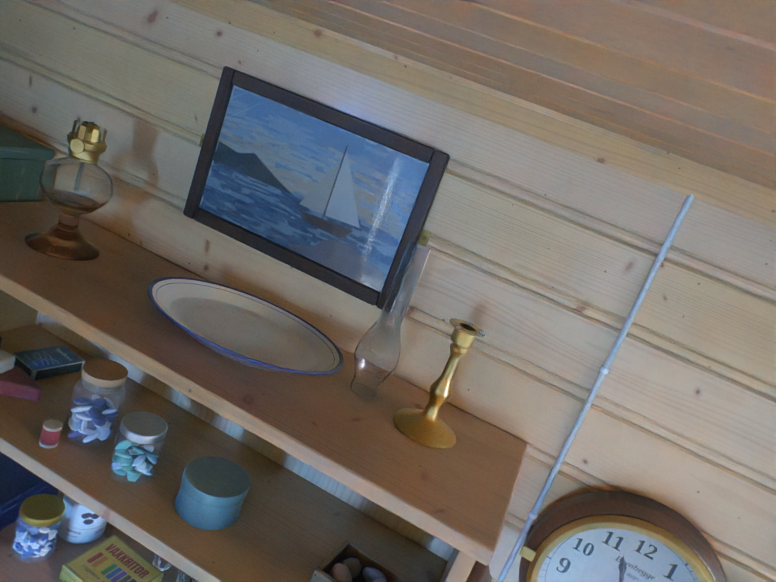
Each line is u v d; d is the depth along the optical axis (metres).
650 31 0.275
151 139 1.042
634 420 0.848
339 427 0.745
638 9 0.251
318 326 0.987
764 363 0.787
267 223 0.982
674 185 0.781
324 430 0.726
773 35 0.222
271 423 0.698
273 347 0.862
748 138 0.451
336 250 0.950
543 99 0.714
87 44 1.058
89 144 0.888
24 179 1.074
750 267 0.776
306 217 0.959
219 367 0.776
